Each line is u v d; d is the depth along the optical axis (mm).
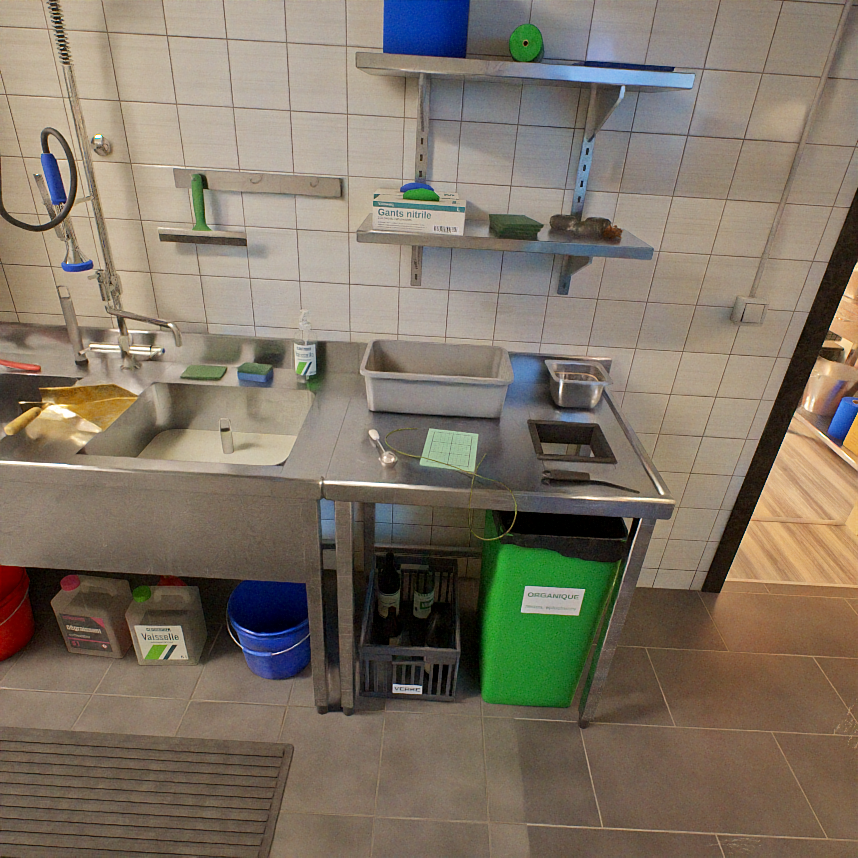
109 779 1523
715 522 2112
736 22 1376
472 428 1547
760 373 1819
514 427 1565
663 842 1465
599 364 1737
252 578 1457
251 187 1571
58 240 1667
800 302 1705
